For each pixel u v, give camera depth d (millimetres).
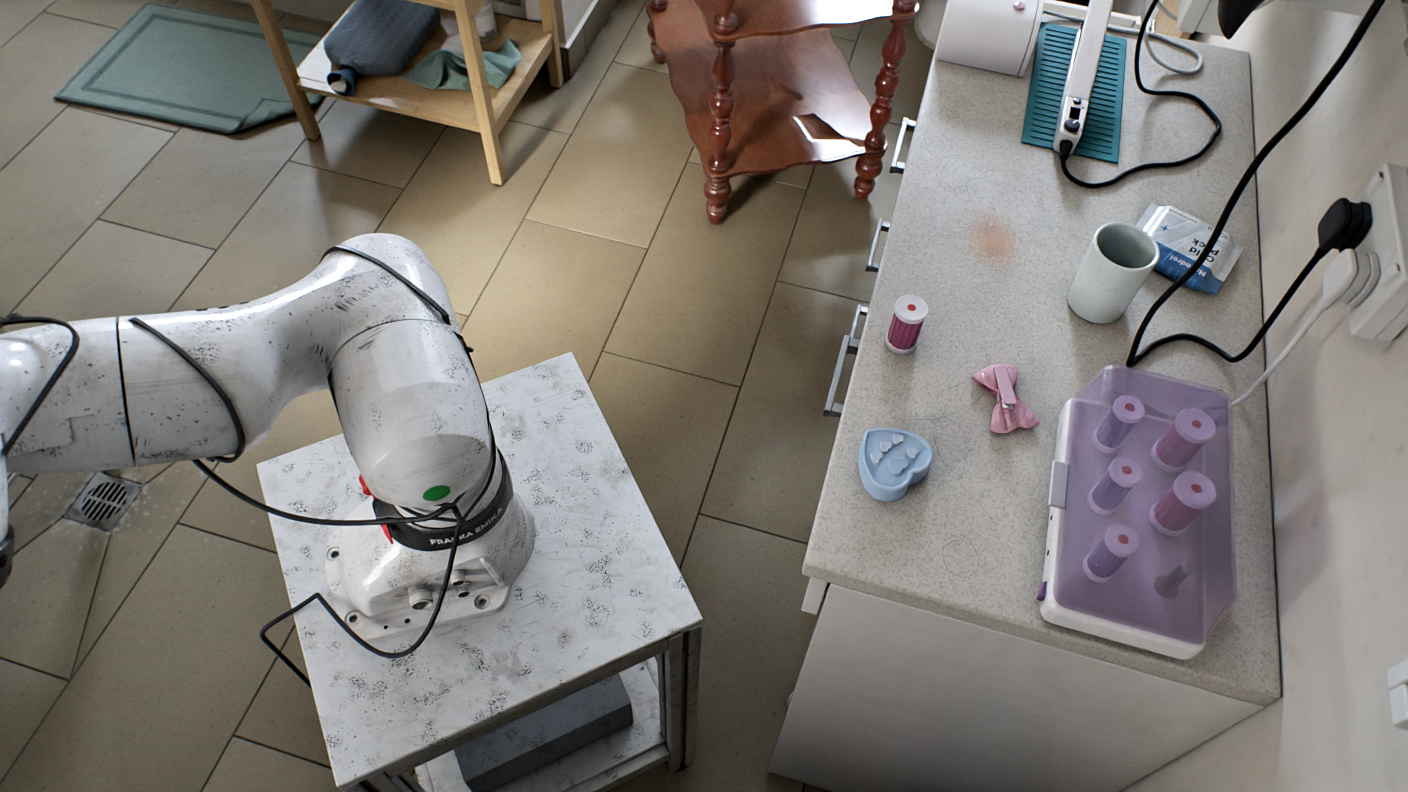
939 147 1245
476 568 985
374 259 790
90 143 2314
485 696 974
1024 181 1215
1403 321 804
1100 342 1073
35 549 1725
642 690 1478
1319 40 1154
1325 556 847
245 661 1627
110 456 670
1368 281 808
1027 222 1174
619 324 2067
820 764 1439
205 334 692
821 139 2181
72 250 2123
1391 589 742
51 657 1618
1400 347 815
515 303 2088
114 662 1617
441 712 963
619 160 2354
